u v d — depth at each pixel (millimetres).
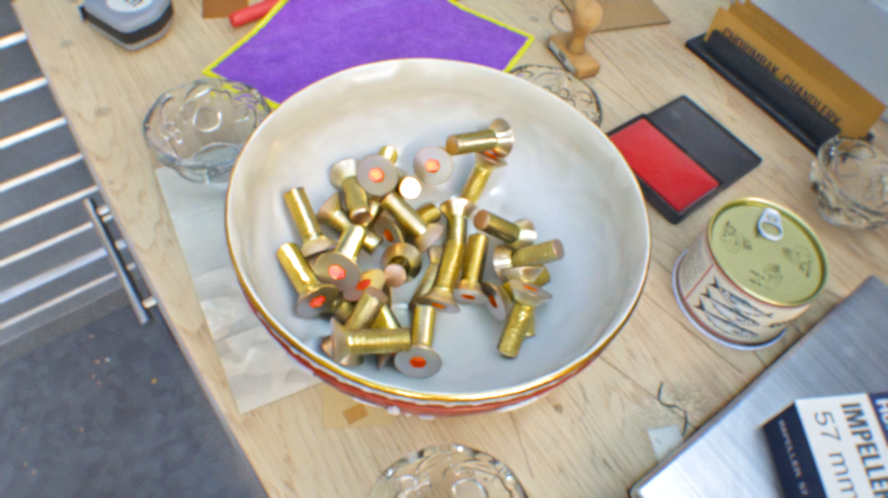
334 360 395
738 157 651
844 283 578
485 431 459
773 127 692
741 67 712
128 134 574
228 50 649
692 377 504
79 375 1344
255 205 439
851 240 611
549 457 454
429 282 478
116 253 630
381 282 436
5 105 944
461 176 541
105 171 547
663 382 498
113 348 1389
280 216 468
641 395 490
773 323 494
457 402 345
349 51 669
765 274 492
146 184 544
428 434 453
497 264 491
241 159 417
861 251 604
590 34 742
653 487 399
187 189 546
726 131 666
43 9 659
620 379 495
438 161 508
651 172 607
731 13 722
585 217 495
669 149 628
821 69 679
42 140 1029
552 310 480
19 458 1228
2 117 955
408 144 531
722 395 498
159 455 1274
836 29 727
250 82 626
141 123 583
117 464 1252
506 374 441
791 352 469
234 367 462
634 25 759
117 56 629
